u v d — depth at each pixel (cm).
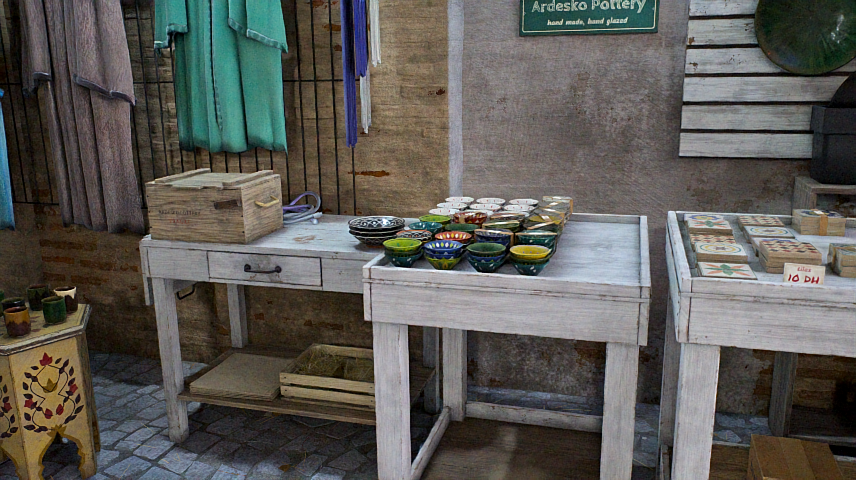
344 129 258.6
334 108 255.4
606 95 244.8
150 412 266.1
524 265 147.6
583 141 250.6
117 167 260.1
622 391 145.7
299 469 226.5
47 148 307.0
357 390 225.0
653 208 249.2
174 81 271.2
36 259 319.9
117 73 245.9
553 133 252.9
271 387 238.5
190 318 306.9
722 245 146.9
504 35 249.8
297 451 237.2
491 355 280.3
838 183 211.6
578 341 269.3
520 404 267.4
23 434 206.3
